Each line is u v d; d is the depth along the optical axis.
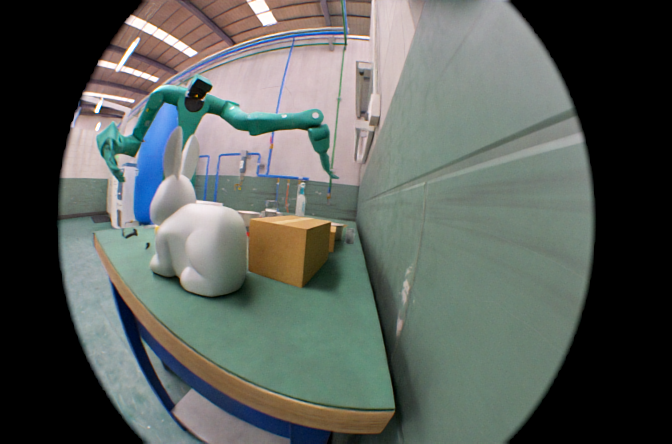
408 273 0.181
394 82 0.306
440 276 0.111
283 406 0.086
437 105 0.124
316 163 2.169
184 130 0.651
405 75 0.220
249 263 0.272
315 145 0.820
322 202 2.190
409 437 0.066
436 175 0.134
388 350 0.188
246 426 0.361
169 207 0.168
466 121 0.082
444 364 0.074
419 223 0.169
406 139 0.232
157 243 0.158
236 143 2.311
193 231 0.167
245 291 0.211
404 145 0.243
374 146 0.694
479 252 0.070
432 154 0.143
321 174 2.170
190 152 0.203
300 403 0.083
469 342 0.060
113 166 0.219
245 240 0.217
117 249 0.171
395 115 0.307
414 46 0.159
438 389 0.068
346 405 0.081
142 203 1.691
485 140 0.065
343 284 0.282
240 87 2.253
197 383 0.220
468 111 0.078
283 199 2.258
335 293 0.249
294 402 0.084
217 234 0.172
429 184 0.149
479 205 0.074
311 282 0.276
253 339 0.132
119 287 0.124
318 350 0.135
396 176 0.289
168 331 0.101
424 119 0.159
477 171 0.076
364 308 0.214
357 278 0.313
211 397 0.218
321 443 0.122
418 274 0.153
